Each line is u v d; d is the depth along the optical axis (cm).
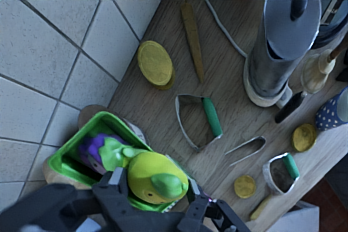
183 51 33.2
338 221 167.5
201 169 44.2
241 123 40.6
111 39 27.0
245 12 32.0
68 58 24.0
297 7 20.2
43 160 31.3
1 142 24.1
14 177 28.9
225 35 33.1
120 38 28.1
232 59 34.9
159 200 14.5
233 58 34.8
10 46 18.8
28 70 21.4
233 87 37.1
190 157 42.5
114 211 7.7
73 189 8.4
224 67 35.3
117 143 13.0
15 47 19.2
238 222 12.2
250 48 34.5
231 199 49.4
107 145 12.4
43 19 19.7
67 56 23.8
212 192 47.6
